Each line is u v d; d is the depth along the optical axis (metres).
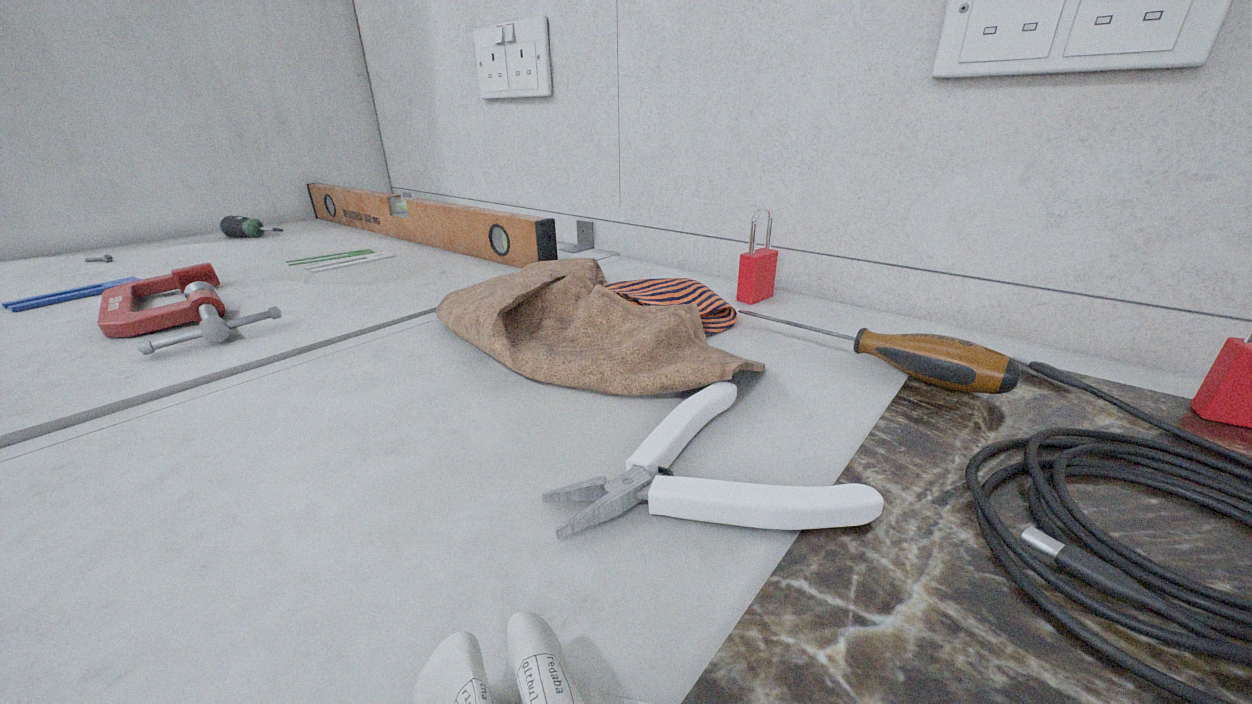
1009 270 0.394
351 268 0.596
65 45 0.632
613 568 0.202
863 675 0.159
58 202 0.663
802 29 0.431
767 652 0.166
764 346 0.389
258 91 0.790
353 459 0.269
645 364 0.335
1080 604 0.180
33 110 0.627
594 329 0.382
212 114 0.756
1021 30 0.336
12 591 0.196
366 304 0.480
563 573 0.200
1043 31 0.330
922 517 0.221
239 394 0.334
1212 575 0.192
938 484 0.241
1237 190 0.307
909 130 0.406
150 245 0.714
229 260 0.635
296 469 0.262
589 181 0.647
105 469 0.264
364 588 0.195
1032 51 0.336
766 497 0.212
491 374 0.353
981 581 0.190
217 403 0.324
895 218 0.434
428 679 0.132
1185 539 0.208
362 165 0.934
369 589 0.195
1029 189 0.370
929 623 0.175
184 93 0.726
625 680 0.162
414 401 0.322
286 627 0.181
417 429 0.293
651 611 0.184
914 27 0.381
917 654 0.165
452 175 0.841
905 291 0.448
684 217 0.572
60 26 0.625
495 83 0.681
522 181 0.732
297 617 0.184
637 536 0.217
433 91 0.796
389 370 0.362
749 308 0.464
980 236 0.399
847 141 0.438
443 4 0.712
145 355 0.379
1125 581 0.179
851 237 0.462
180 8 0.700
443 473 0.257
